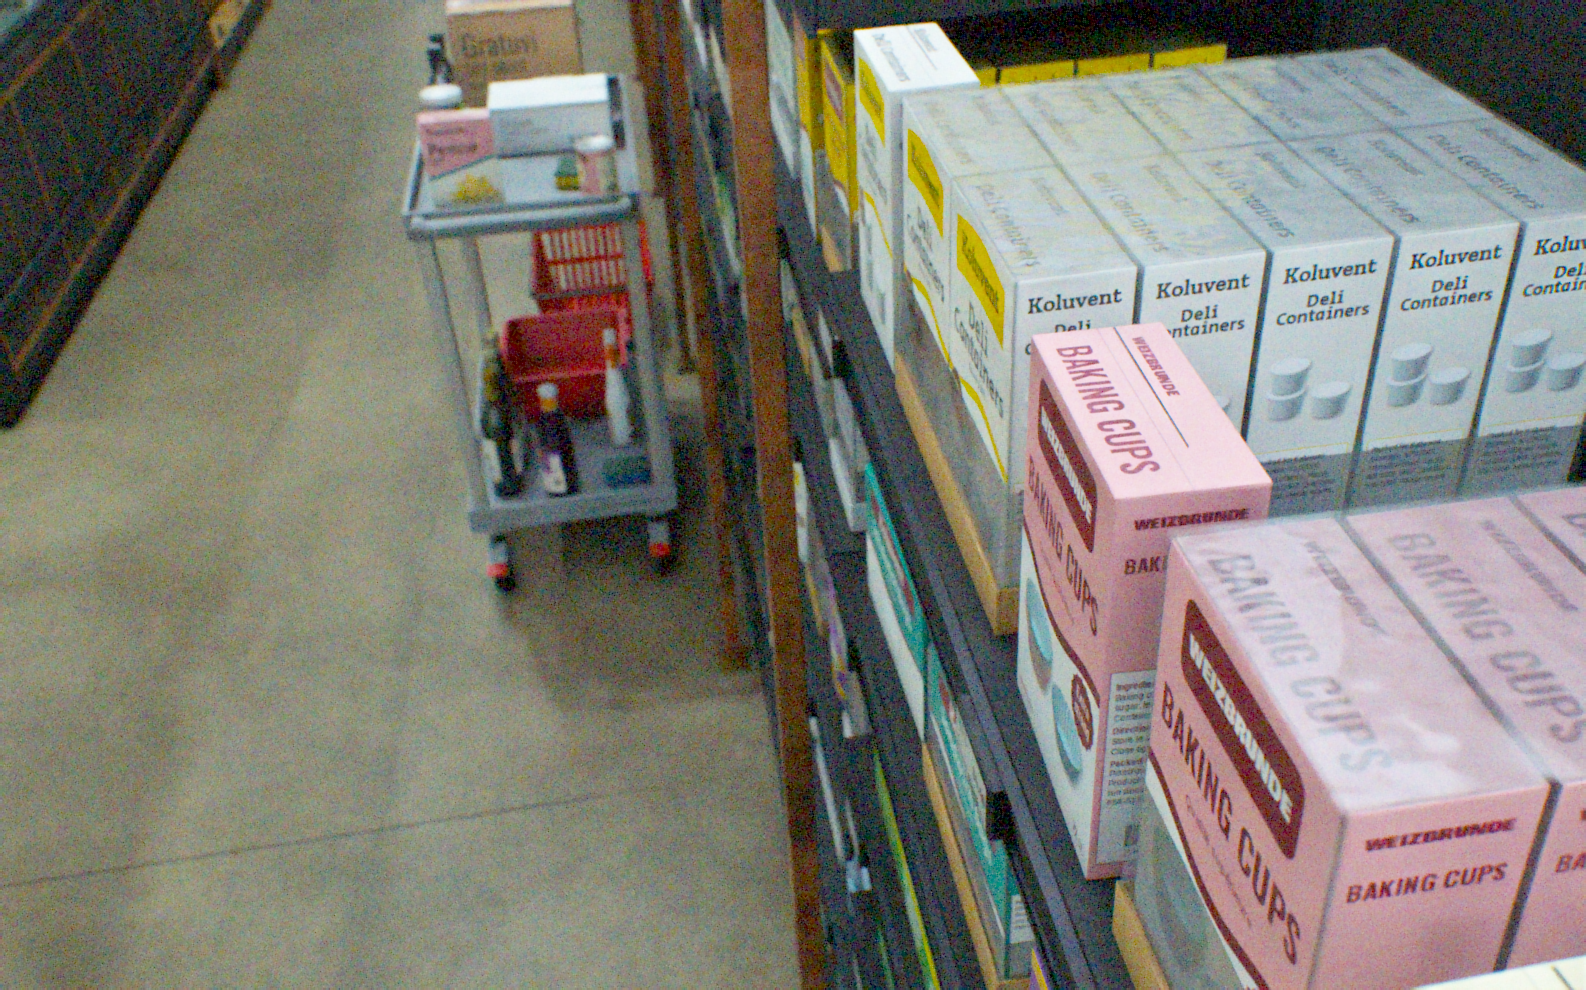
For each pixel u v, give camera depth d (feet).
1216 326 2.279
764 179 3.589
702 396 8.754
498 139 10.016
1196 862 1.682
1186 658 1.626
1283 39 3.926
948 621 2.575
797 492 6.070
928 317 2.882
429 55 9.759
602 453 11.046
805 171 4.521
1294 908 1.417
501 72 10.493
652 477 10.736
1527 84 2.910
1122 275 2.204
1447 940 1.399
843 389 4.326
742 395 7.505
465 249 11.610
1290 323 2.297
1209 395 1.906
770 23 5.140
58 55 14.702
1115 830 2.031
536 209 9.175
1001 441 2.387
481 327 11.992
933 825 3.405
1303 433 2.417
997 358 2.347
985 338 2.414
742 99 3.473
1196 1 4.472
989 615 2.557
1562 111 2.813
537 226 9.236
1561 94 2.810
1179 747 1.688
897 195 3.085
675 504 10.530
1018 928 2.869
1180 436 1.826
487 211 9.136
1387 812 1.287
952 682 2.620
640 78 20.397
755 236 3.666
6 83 13.386
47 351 14.017
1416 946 1.397
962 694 2.564
